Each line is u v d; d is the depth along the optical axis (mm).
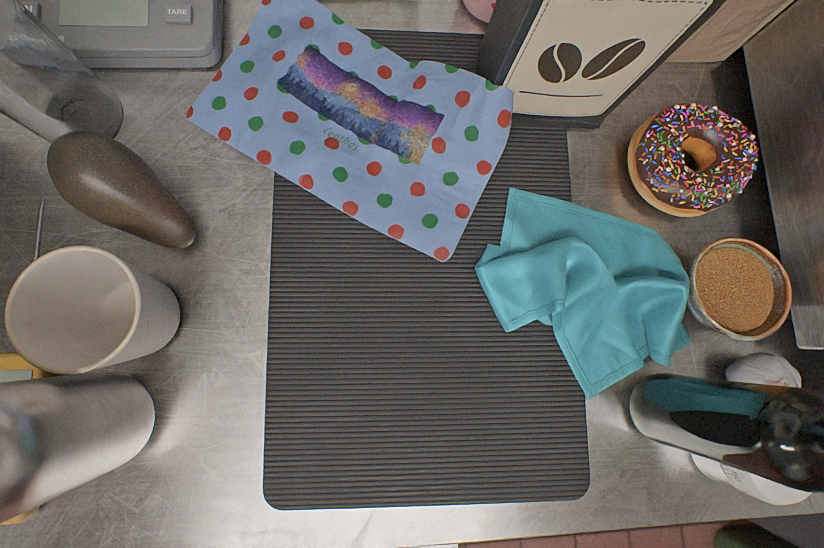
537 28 282
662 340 363
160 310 309
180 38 368
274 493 341
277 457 345
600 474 365
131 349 286
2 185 366
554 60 311
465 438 358
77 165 302
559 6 264
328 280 370
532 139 403
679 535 1234
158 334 315
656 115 380
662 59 317
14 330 270
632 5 265
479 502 351
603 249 394
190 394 351
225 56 399
